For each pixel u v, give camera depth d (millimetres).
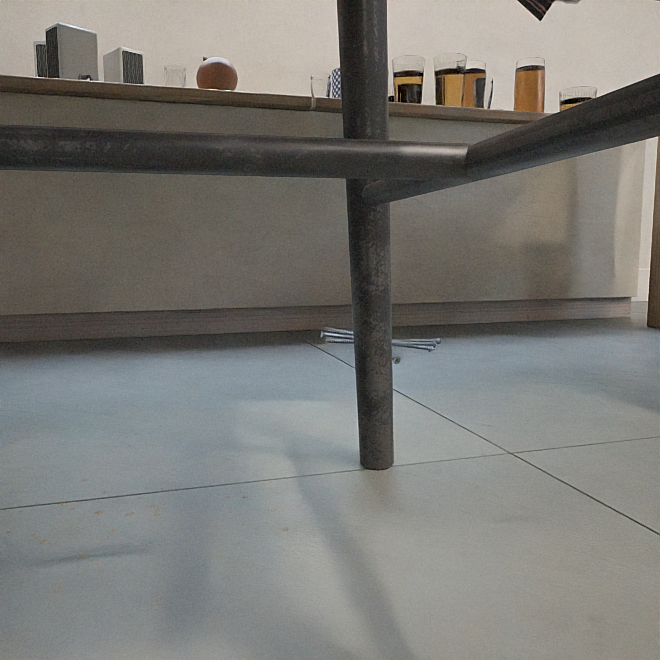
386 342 448
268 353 992
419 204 1297
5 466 477
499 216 1354
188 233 1170
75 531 367
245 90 1526
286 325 1263
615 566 325
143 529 369
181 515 388
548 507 399
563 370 847
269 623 276
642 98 157
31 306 1106
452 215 1322
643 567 323
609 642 262
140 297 1158
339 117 1227
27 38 1378
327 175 253
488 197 1341
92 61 1166
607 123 172
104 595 299
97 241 1125
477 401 676
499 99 1725
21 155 222
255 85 1531
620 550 342
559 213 1397
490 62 1704
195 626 274
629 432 561
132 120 1119
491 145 239
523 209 1369
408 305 1336
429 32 1644
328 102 1191
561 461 485
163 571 321
